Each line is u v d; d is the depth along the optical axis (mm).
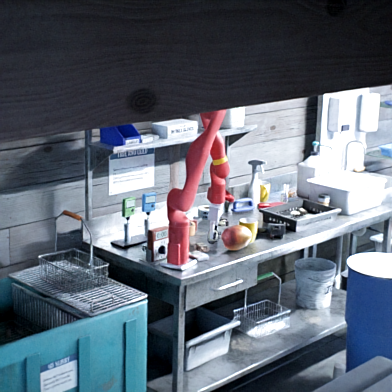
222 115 3543
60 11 896
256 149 4899
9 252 3757
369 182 4760
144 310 3380
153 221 4243
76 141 3912
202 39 1063
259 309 4588
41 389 3061
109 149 3704
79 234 4037
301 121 5167
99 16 936
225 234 3797
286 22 1180
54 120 919
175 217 3551
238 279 3760
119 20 958
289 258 5361
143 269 3631
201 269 3582
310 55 1236
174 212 3567
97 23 936
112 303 3286
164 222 4262
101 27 941
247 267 3817
